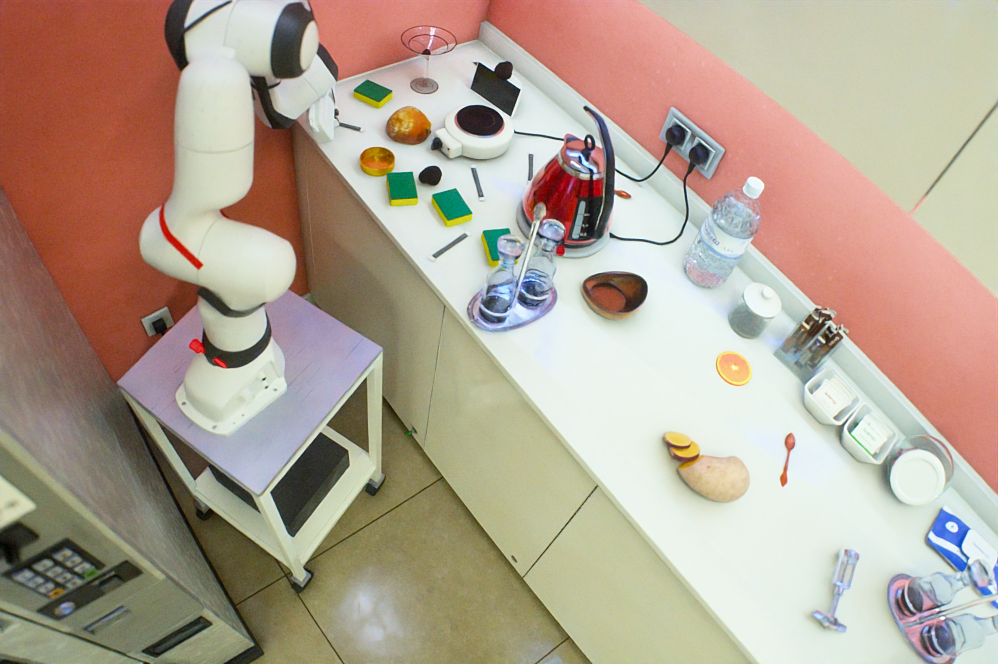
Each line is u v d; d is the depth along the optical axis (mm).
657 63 1376
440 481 1958
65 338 1108
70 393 879
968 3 583
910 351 1166
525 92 1691
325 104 1389
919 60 655
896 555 1072
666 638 1201
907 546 1086
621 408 1178
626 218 1468
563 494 1280
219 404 1105
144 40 1176
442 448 1754
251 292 926
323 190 1616
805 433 1204
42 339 850
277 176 1707
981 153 642
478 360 1318
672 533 1050
